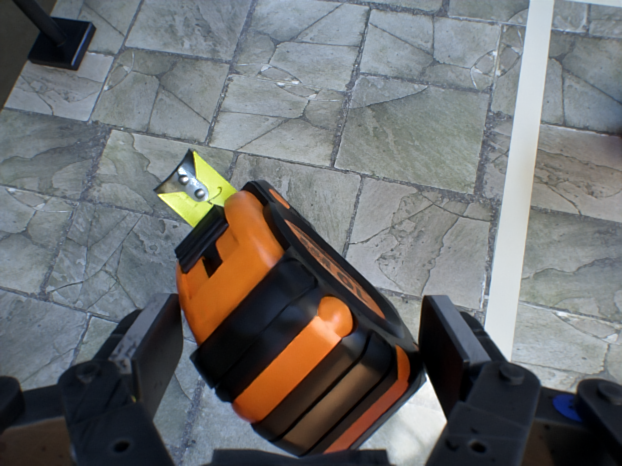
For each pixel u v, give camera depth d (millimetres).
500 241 393
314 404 115
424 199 412
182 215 190
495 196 406
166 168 450
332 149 437
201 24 501
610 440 82
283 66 473
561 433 91
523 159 414
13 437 88
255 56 480
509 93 436
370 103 449
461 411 79
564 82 434
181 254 147
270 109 458
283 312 114
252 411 115
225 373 117
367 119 443
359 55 467
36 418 90
